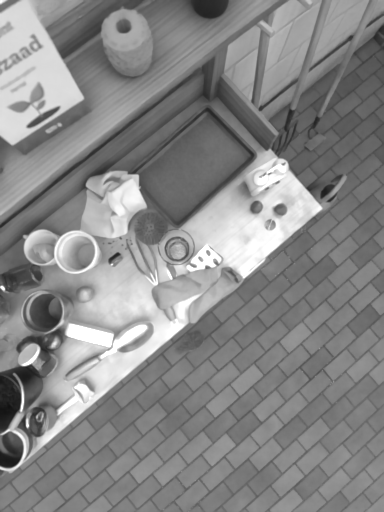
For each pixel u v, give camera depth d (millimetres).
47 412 738
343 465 1597
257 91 982
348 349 1648
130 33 367
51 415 743
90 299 779
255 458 1595
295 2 864
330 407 1623
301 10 929
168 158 803
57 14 370
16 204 414
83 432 1597
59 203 802
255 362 1637
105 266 813
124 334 789
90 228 811
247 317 1657
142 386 1620
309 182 1725
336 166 1735
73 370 764
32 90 332
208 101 856
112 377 788
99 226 806
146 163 797
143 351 795
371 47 1802
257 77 927
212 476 1584
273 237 824
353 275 1684
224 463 1590
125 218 815
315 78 1700
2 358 789
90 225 810
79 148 417
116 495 1571
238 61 931
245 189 835
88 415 1606
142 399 1615
